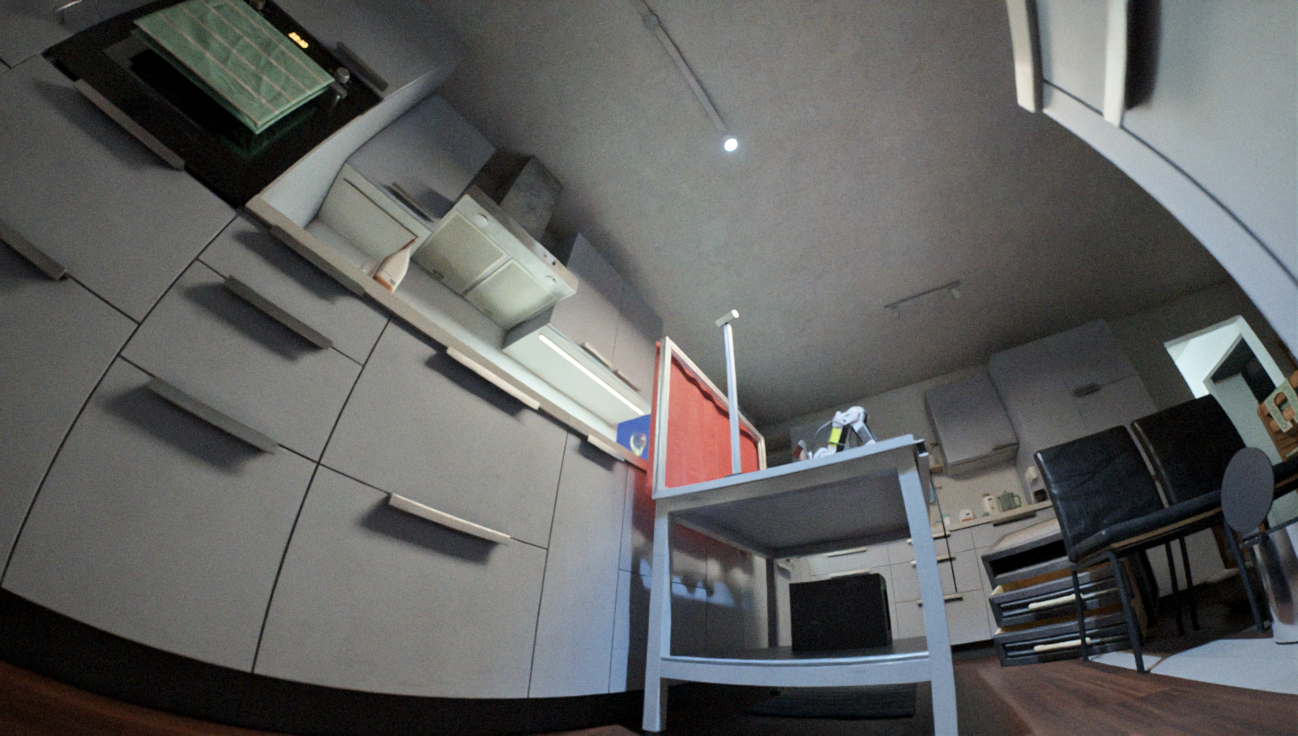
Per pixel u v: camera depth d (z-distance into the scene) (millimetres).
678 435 1564
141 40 285
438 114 1363
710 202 2156
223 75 437
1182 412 921
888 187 1925
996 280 2329
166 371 392
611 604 1114
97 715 161
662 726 895
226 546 418
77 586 210
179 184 418
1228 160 117
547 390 2015
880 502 1257
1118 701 461
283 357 575
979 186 1790
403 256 875
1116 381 1854
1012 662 1271
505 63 1511
